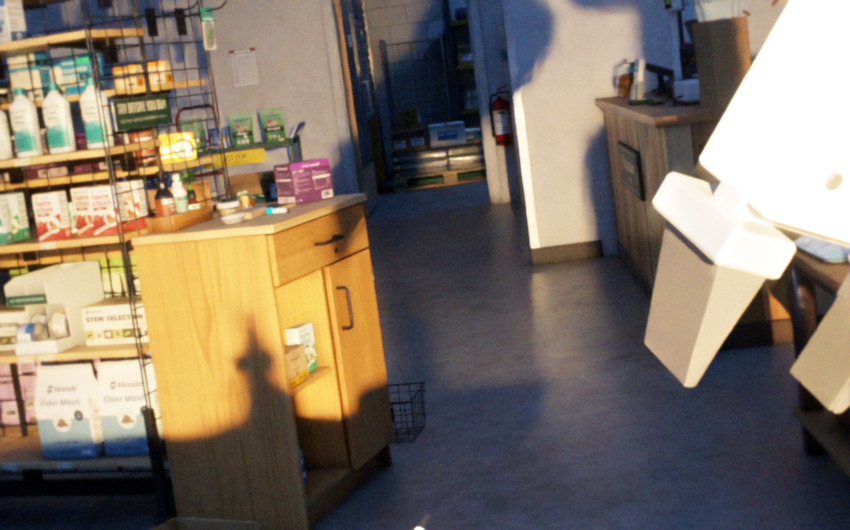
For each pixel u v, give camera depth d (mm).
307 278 3838
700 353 399
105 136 3618
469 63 15747
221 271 3572
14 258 4245
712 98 5177
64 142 3718
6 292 3845
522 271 7707
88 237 3742
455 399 4938
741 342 5142
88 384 3859
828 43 364
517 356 5518
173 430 3709
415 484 3981
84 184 11205
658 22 7659
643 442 4102
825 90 362
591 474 3859
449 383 5201
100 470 4598
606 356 5310
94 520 4040
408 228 10594
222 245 3557
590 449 4101
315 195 4021
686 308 398
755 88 383
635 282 6874
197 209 3795
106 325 3850
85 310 3867
